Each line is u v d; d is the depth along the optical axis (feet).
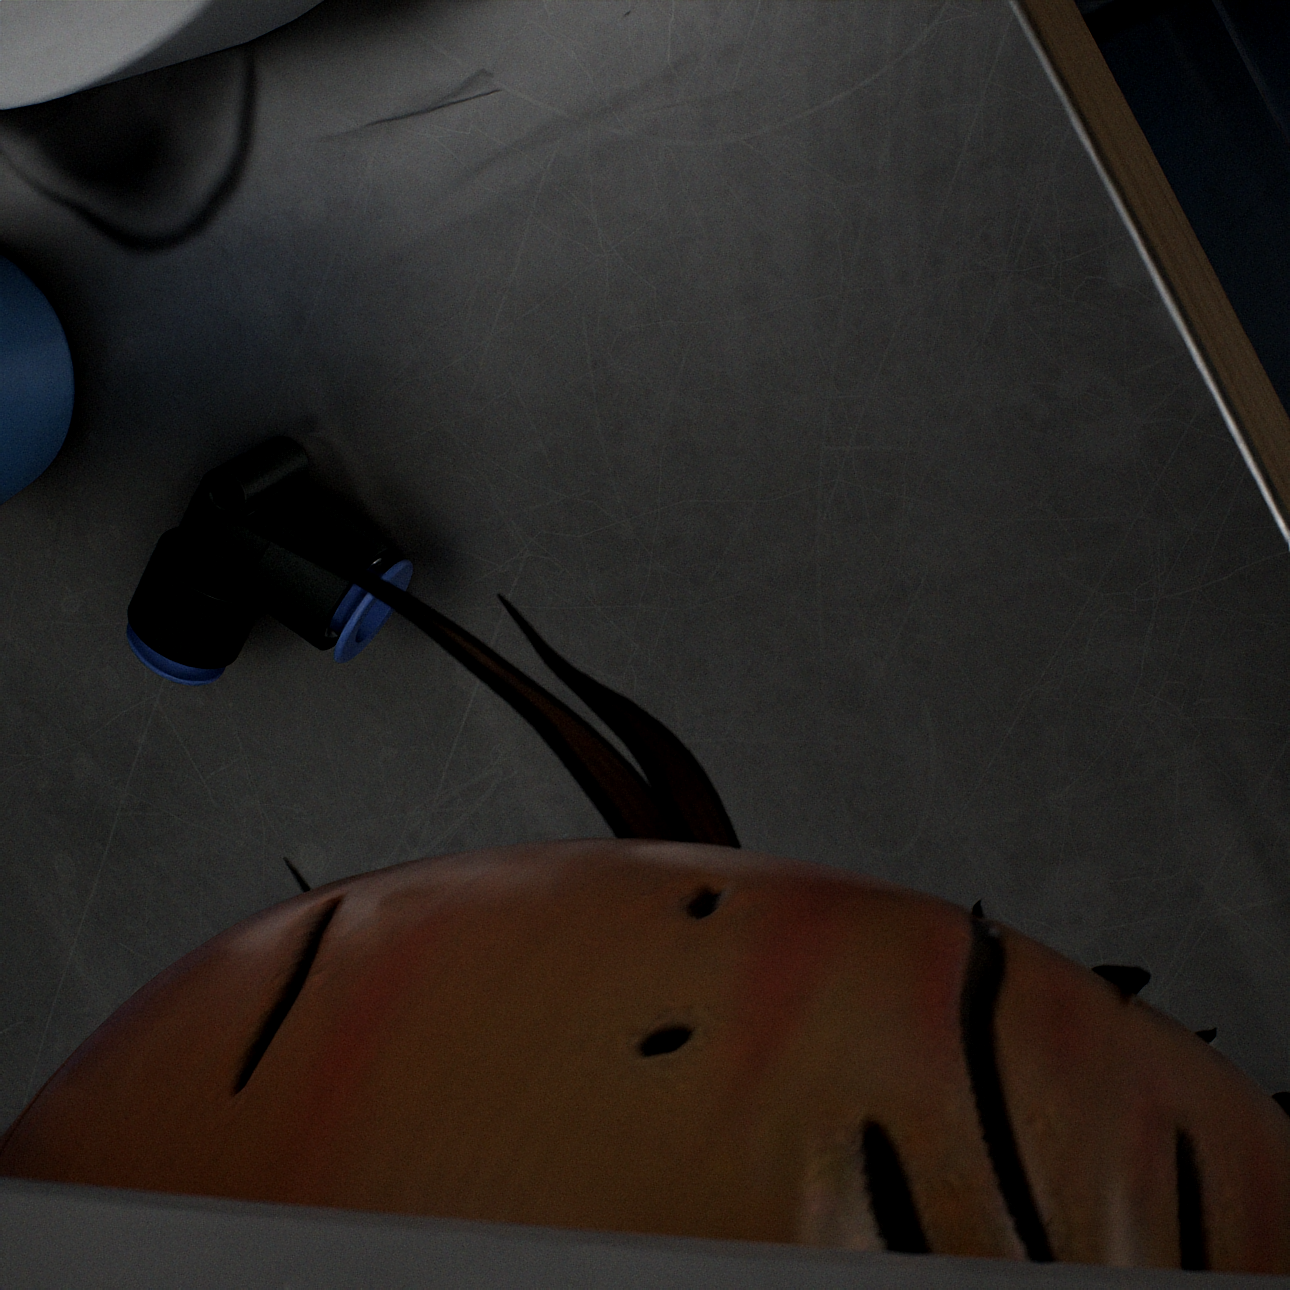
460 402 1.657
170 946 1.871
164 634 1.701
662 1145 0.346
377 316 1.660
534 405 1.639
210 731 1.802
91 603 1.807
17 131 1.716
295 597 1.656
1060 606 1.554
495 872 0.399
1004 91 1.474
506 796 1.732
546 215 1.598
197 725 1.804
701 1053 0.357
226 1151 0.362
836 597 1.605
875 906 0.390
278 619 1.679
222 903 1.842
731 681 1.647
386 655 1.732
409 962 0.380
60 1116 0.392
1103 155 1.473
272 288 1.682
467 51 1.584
